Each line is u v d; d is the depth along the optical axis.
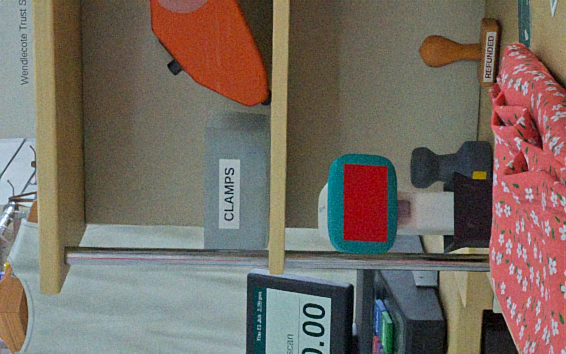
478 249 1.485
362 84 1.489
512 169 0.952
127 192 1.521
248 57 1.375
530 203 0.919
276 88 1.328
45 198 1.333
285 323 2.033
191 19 1.366
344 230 1.214
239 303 2.576
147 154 1.510
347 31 1.474
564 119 0.912
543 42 1.149
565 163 0.868
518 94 1.038
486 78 1.375
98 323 2.589
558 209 0.871
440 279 1.809
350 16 1.469
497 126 1.042
